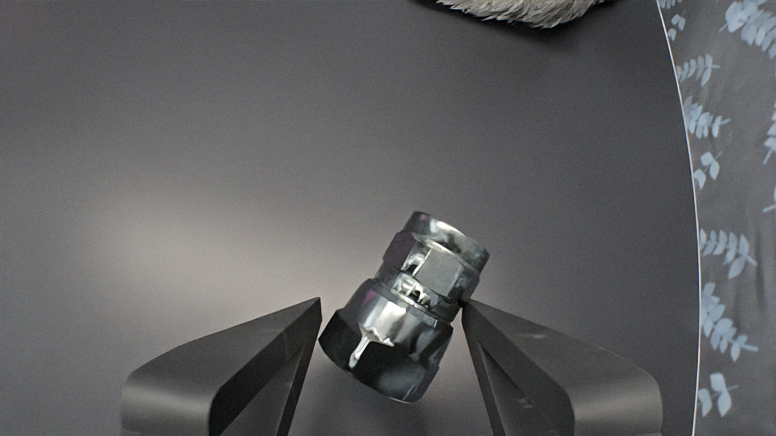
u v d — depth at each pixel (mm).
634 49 301
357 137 237
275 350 99
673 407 202
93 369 174
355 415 185
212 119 231
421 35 272
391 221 222
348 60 257
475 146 245
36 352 171
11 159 205
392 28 271
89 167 211
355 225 218
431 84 257
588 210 239
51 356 172
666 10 321
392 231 220
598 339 212
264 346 92
